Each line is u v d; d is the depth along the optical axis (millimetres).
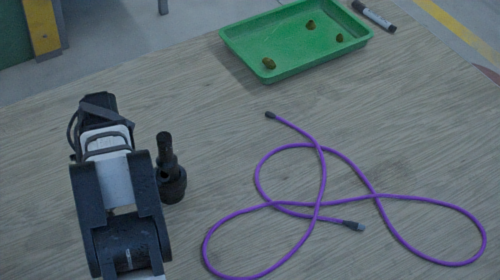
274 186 1282
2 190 1273
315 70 1515
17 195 1265
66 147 1353
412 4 3092
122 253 741
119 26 2975
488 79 1496
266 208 1246
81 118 985
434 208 1243
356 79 1494
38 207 1246
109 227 747
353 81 1489
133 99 1450
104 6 3083
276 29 1613
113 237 741
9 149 1349
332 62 1534
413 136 1372
